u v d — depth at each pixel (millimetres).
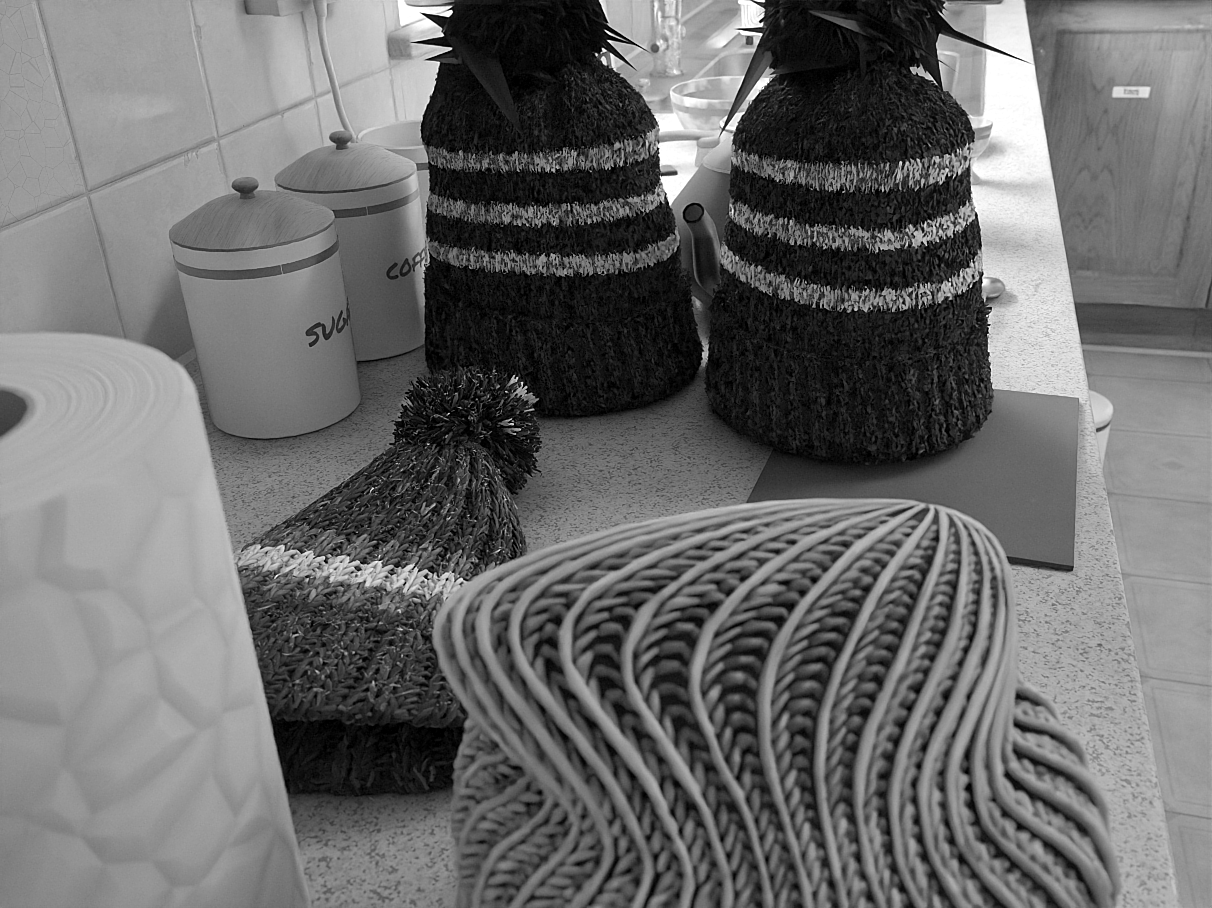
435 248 753
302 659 467
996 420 718
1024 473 660
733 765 268
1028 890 265
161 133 815
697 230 780
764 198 659
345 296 752
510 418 626
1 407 275
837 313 642
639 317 729
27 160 701
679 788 268
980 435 702
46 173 716
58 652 234
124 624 244
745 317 690
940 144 622
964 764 276
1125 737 475
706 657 285
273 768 313
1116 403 2752
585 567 306
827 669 285
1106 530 611
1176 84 2641
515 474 635
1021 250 1004
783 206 647
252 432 740
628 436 727
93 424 253
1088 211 2816
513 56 689
